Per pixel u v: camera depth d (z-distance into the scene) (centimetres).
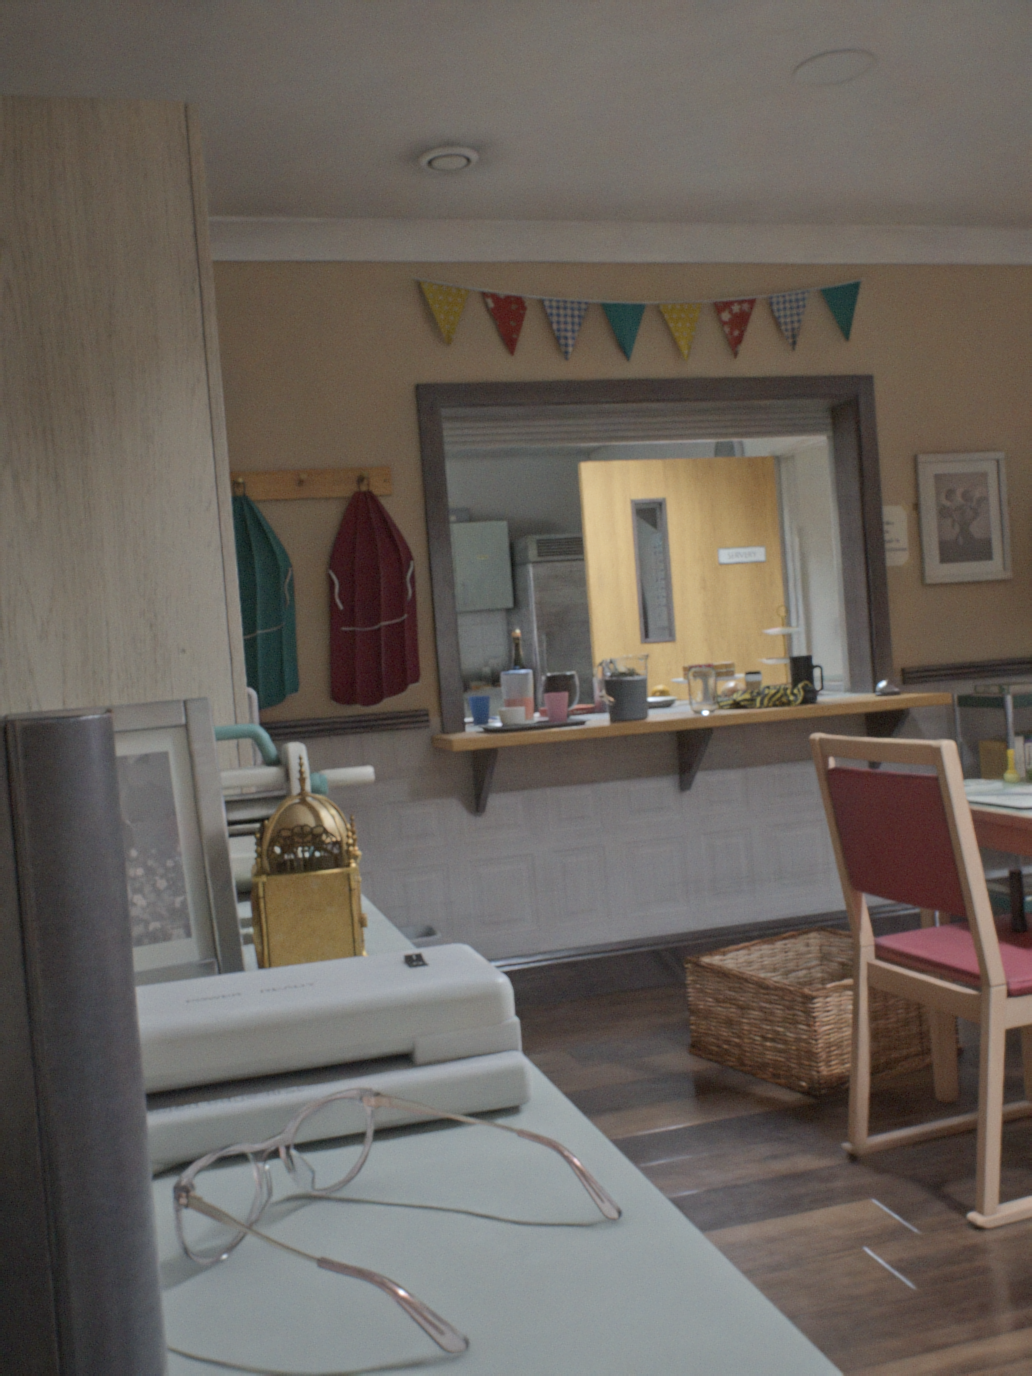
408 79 310.1
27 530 173.8
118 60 289.7
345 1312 50.3
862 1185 271.4
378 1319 49.6
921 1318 217.9
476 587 881.4
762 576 665.9
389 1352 47.2
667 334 442.2
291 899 96.2
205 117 322.7
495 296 423.3
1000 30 307.9
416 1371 45.8
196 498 179.5
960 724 463.4
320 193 380.6
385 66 302.4
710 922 448.3
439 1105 69.3
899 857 262.4
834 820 284.1
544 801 432.3
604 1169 62.2
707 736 421.7
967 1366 203.0
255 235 402.7
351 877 96.4
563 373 432.7
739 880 451.0
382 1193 61.3
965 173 405.4
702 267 445.4
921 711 469.0
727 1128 308.3
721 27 295.7
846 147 375.7
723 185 399.7
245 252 404.3
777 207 424.3
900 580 466.3
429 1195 60.7
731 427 471.3
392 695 414.5
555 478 928.8
